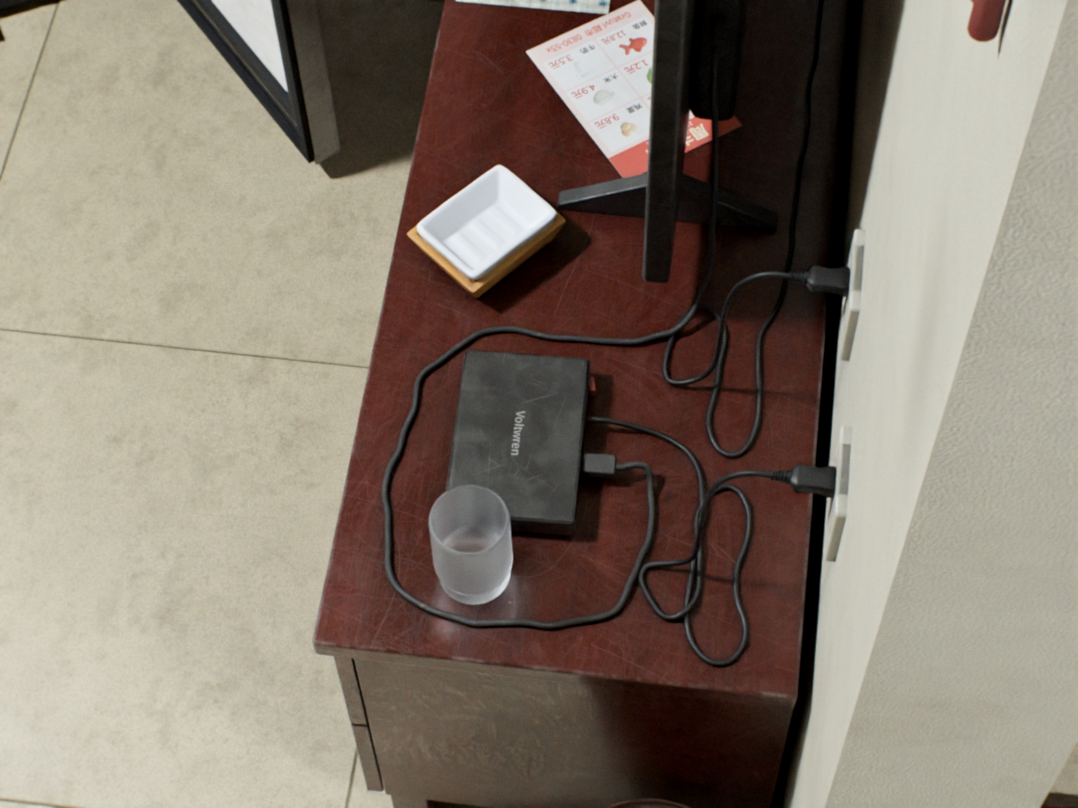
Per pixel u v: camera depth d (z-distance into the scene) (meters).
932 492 1.123
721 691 1.824
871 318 1.617
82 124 2.758
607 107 2.153
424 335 2.013
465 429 1.923
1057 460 1.077
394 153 2.728
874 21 1.997
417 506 1.917
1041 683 1.318
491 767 2.091
